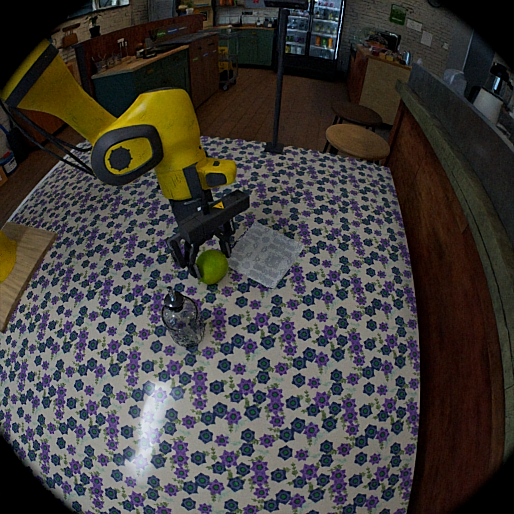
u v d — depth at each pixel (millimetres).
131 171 342
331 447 387
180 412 414
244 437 397
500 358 388
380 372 472
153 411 409
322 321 537
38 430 334
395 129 1382
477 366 476
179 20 2375
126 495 302
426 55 3519
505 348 343
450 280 706
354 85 3157
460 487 334
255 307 549
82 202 725
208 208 407
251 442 392
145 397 423
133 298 543
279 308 551
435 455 491
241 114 2888
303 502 325
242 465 366
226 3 3577
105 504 279
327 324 533
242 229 674
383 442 387
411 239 1075
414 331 525
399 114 1310
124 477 323
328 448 387
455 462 401
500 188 478
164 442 377
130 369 451
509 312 357
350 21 3483
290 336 515
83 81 1600
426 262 898
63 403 384
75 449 334
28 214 694
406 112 1197
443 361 637
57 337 466
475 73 805
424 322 821
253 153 890
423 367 742
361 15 3313
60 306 512
